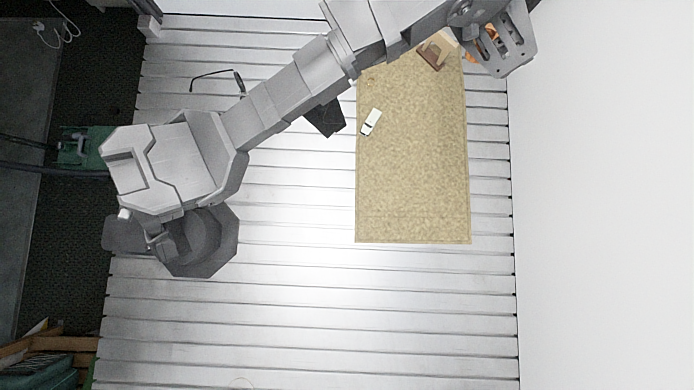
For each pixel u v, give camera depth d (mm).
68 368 1164
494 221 625
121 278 604
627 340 371
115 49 1583
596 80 435
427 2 187
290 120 248
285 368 588
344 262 611
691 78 315
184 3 663
